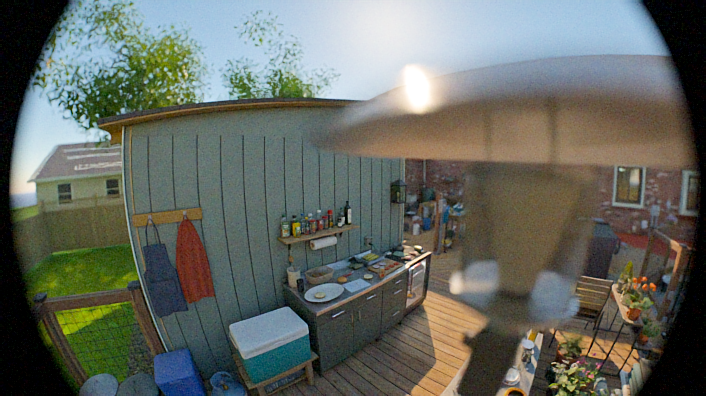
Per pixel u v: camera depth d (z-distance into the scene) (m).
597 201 5.347
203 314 1.569
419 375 1.793
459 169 9.671
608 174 4.956
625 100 0.164
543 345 1.778
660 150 0.198
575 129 0.376
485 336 0.375
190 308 1.491
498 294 0.375
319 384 1.715
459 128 0.544
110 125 0.946
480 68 0.068
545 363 1.511
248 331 1.467
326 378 1.799
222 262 1.706
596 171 0.222
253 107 1.765
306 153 2.216
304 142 2.188
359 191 2.760
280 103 1.833
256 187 1.893
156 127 1.258
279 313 1.759
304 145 2.191
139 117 1.070
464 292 0.393
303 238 2.053
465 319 2.625
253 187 1.873
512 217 0.325
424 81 0.086
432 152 0.709
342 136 0.403
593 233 2.765
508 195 0.291
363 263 2.632
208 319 1.598
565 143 0.467
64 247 3.766
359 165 2.725
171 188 1.390
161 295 1.277
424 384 1.667
